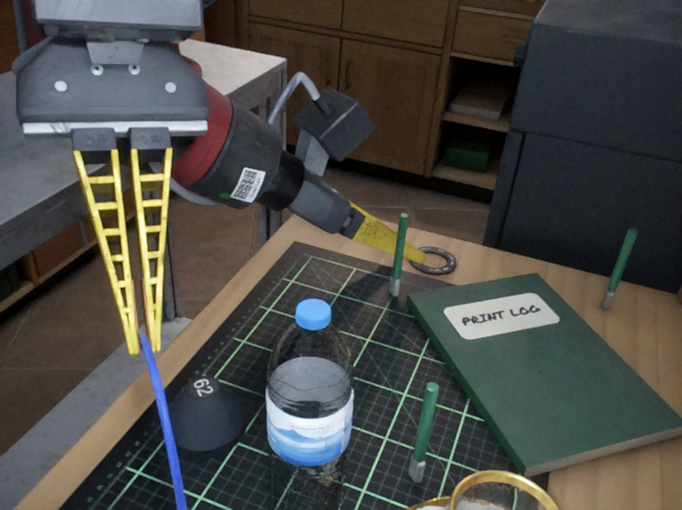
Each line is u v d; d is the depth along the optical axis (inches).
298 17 96.96
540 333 23.12
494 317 23.70
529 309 24.25
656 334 24.49
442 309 23.89
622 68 24.37
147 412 19.53
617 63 24.35
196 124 13.86
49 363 67.60
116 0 10.33
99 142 12.78
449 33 90.02
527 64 25.53
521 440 18.98
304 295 24.82
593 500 18.16
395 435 19.41
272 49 101.01
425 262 27.50
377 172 107.62
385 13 91.88
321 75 100.33
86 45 12.78
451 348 22.12
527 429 19.34
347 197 101.75
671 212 26.40
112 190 13.46
